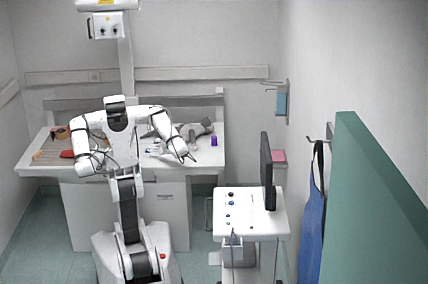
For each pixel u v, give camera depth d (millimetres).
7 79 3818
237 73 3969
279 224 2638
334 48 1941
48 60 3988
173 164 3369
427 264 606
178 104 3970
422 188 1079
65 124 4236
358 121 956
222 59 3970
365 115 1537
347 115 982
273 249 2833
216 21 3838
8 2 3777
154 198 3571
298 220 3000
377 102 1409
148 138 3728
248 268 2920
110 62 3992
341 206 988
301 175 2868
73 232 3719
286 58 3414
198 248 3831
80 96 4122
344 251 975
